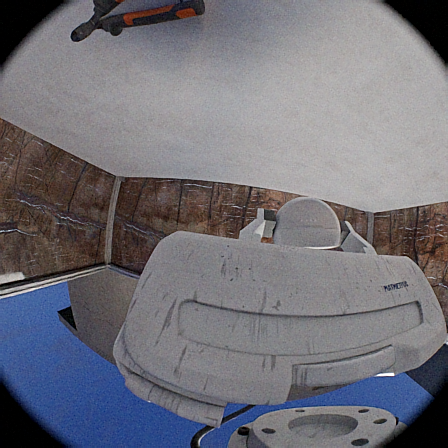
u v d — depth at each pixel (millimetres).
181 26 59
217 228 650
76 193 418
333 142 227
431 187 138
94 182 514
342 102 126
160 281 56
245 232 90
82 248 479
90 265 529
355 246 84
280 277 57
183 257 66
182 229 656
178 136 316
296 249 69
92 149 342
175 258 66
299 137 252
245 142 319
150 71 122
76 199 423
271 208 644
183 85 159
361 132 162
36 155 183
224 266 62
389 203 391
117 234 671
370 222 591
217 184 660
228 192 656
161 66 117
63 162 313
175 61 112
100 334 751
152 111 218
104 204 612
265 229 107
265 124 240
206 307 50
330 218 89
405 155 135
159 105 203
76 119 178
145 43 72
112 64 88
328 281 52
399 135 108
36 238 233
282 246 71
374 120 120
